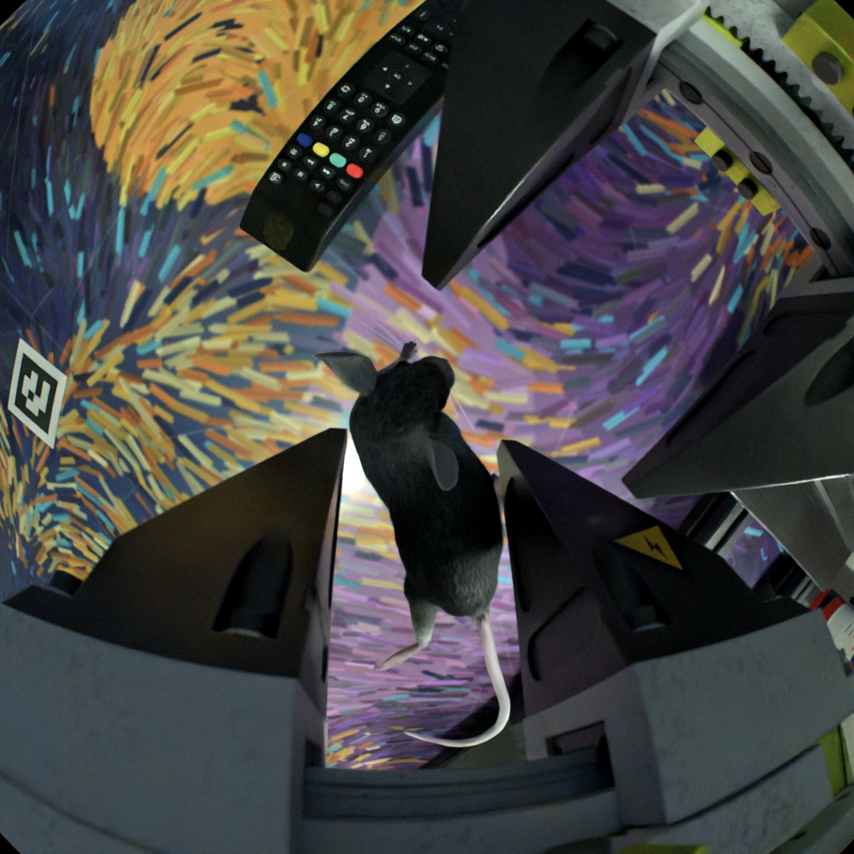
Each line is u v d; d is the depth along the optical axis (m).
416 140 0.184
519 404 0.230
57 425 0.220
